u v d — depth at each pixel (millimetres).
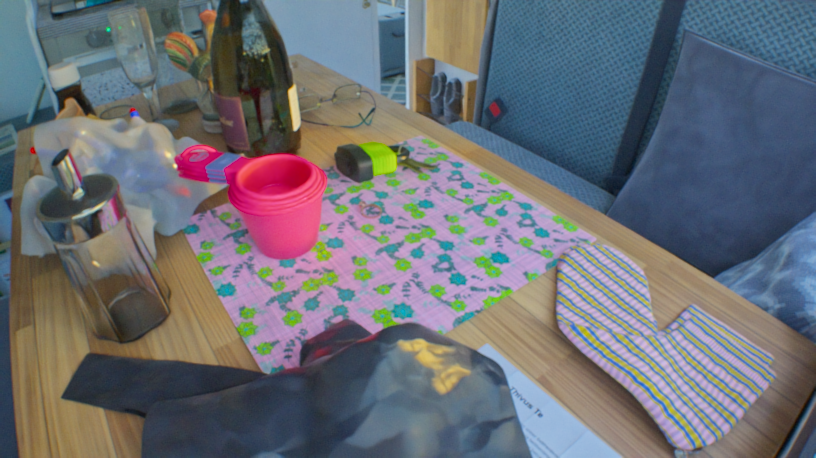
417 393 262
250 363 338
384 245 444
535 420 298
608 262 409
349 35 1579
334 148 602
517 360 338
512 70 1220
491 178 537
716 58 745
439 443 260
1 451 482
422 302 385
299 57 919
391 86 3096
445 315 373
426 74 2498
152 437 263
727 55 729
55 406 300
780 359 323
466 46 2186
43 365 329
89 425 290
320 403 265
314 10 1466
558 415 300
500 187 521
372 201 502
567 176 1081
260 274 413
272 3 1394
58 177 287
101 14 1150
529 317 371
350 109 701
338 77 816
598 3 962
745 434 277
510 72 1227
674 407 278
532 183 530
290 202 383
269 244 411
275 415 267
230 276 411
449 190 518
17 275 412
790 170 675
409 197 507
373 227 466
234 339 356
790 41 685
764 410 289
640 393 288
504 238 450
